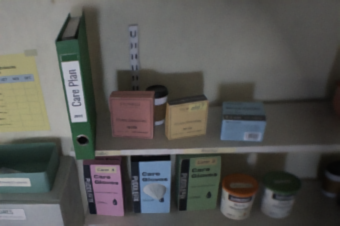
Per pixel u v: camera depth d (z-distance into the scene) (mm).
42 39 1003
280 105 986
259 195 1124
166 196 1075
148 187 1055
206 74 991
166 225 1078
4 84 1112
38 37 1001
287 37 898
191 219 1083
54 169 1144
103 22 947
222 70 977
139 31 947
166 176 1026
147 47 970
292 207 1064
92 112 937
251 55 940
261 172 1170
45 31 987
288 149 841
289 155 1113
